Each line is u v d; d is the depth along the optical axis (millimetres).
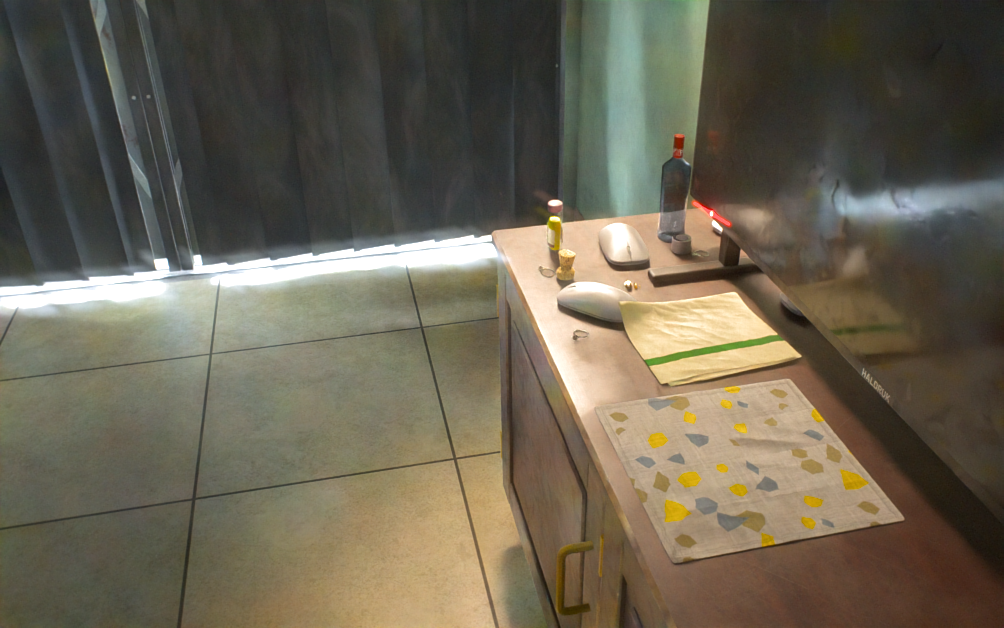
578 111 2420
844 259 904
